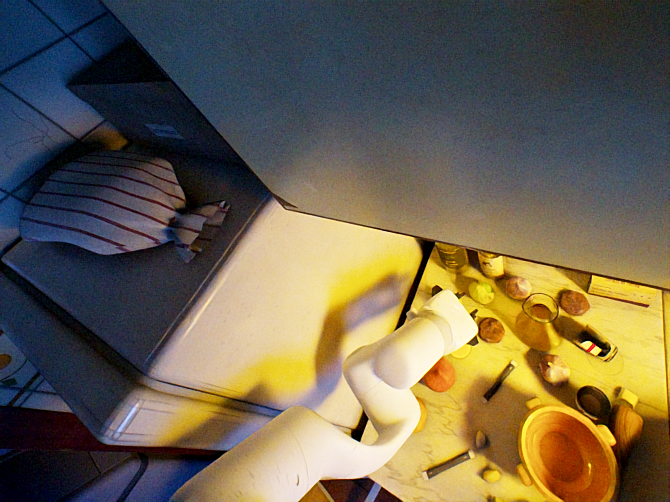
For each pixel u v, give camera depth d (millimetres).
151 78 449
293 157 302
